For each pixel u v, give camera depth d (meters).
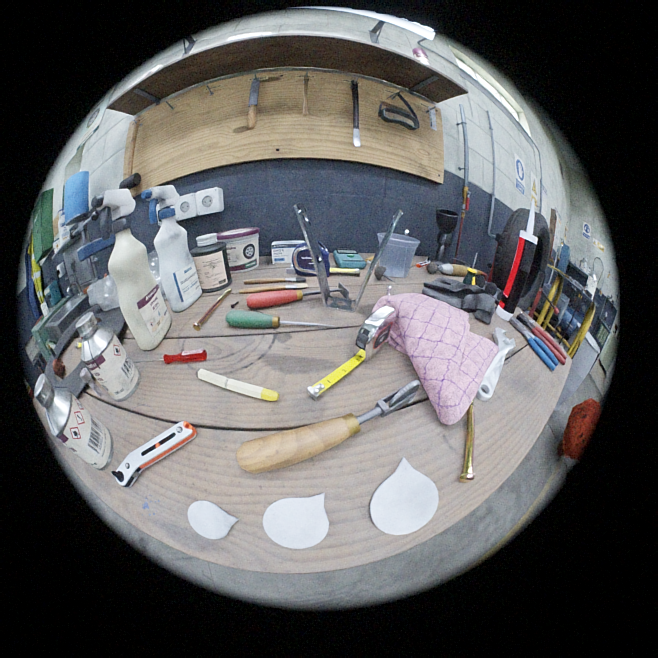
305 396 0.177
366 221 0.625
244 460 0.096
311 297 0.359
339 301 0.340
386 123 0.396
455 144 0.441
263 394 0.165
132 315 0.173
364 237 0.658
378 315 0.203
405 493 0.083
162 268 0.257
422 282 0.445
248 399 0.170
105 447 0.055
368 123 0.398
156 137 0.270
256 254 0.497
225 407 0.158
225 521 0.059
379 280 0.441
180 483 0.077
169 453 0.097
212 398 0.164
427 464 0.104
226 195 0.499
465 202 0.550
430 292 0.368
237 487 0.091
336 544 0.053
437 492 0.076
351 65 0.215
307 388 0.175
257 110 0.331
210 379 0.175
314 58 0.185
